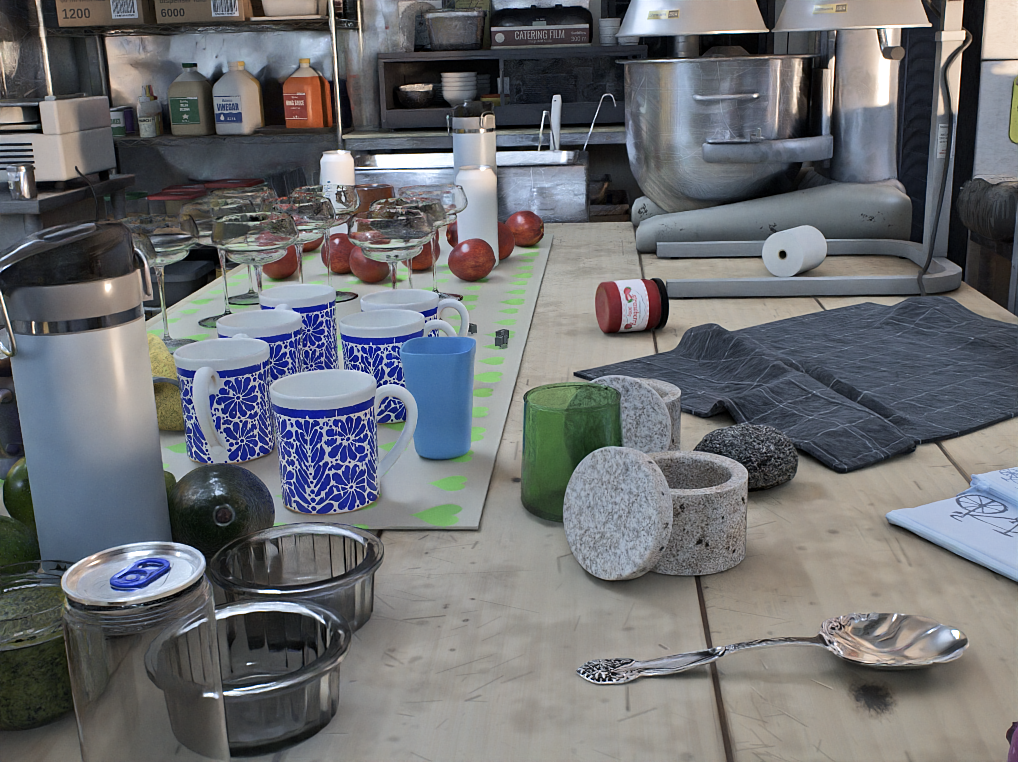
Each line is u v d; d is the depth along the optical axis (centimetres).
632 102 210.3
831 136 204.0
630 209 537.6
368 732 63.4
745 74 197.9
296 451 91.4
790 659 69.6
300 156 541.9
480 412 117.5
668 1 166.0
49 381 68.9
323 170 232.0
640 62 203.4
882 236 200.9
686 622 74.4
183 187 529.3
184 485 80.7
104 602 43.9
